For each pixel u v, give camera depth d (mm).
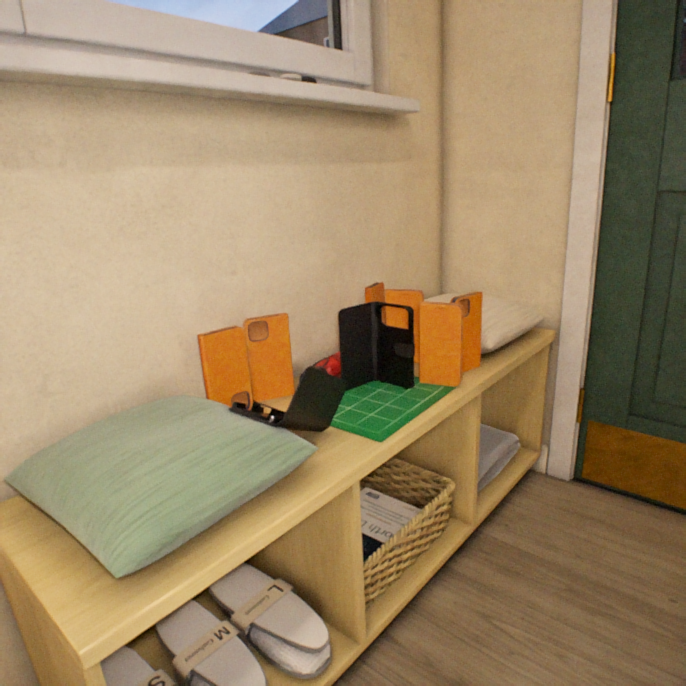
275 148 979
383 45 1187
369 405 939
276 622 849
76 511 560
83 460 613
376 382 1044
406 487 1205
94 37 719
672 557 1122
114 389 815
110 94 730
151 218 814
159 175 811
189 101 827
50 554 587
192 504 570
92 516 541
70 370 756
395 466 1266
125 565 501
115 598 519
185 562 568
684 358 1171
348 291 1219
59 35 685
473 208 1415
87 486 576
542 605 1021
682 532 1198
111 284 782
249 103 916
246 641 852
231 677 753
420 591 1077
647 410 1264
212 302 931
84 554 586
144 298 828
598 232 1218
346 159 1136
